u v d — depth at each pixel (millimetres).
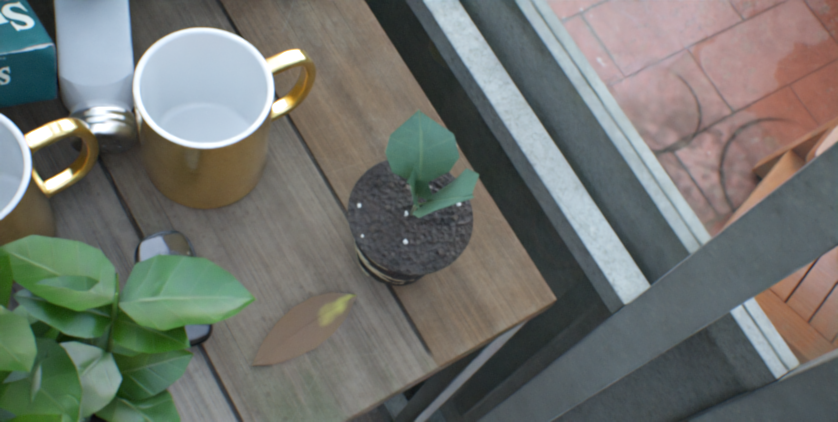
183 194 633
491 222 693
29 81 579
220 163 592
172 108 667
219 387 612
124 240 636
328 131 695
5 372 447
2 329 409
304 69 644
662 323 652
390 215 611
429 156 583
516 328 737
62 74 622
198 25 707
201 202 641
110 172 652
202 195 631
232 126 674
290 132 689
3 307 417
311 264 655
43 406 433
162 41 590
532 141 725
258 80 617
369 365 637
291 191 672
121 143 639
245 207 661
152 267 451
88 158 616
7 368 394
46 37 578
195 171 598
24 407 432
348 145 694
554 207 716
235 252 648
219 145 572
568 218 707
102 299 442
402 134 573
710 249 572
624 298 691
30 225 569
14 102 582
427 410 973
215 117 674
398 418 1173
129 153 660
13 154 591
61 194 640
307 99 702
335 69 716
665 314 644
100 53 632
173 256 456
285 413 614
